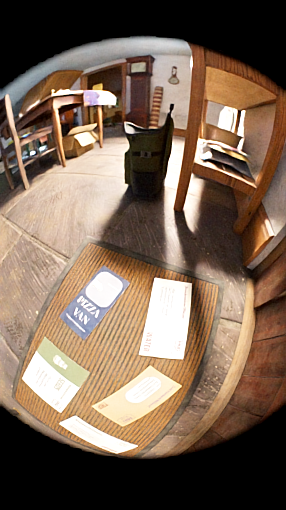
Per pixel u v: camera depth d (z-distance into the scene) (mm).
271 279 283
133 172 481
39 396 129
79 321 316
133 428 112
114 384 219
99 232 513
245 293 371
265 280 314
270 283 282
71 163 1025
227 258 455
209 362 255
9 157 2687
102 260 436
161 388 212
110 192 676
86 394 185
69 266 418
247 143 538
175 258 453
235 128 636
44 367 208
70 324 308
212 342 287
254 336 262
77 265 421
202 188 741
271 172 267
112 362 259
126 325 323
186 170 432
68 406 139
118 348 285
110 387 212
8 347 212
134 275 409
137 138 392
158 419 140
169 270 421
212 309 345
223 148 380
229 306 350
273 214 306
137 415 150
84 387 200
